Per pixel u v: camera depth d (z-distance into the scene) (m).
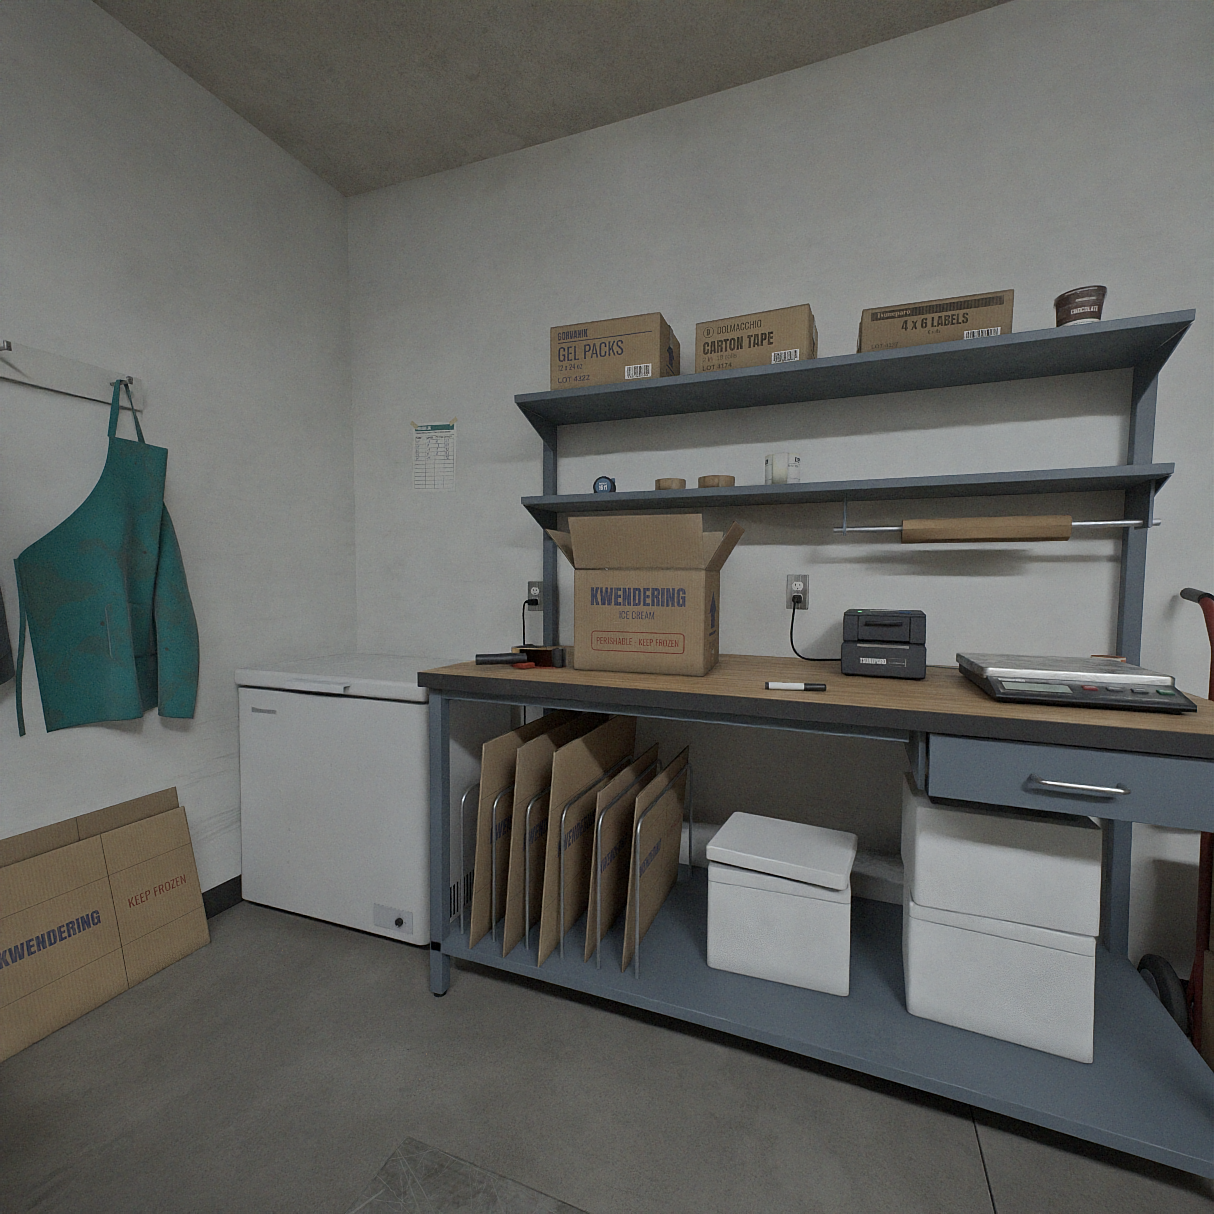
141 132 1.873
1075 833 1.302
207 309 2.057
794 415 1.982
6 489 1.595
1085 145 1.684
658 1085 1.431
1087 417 1.707
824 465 1.957
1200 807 1.072
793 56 1.891
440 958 1.707
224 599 2.129
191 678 1.900
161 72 1.925
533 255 2.292
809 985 1.517
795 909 1.518
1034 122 1.722
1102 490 1.677
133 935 1.800
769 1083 1.441
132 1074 1.473
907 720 1.215
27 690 1.643
